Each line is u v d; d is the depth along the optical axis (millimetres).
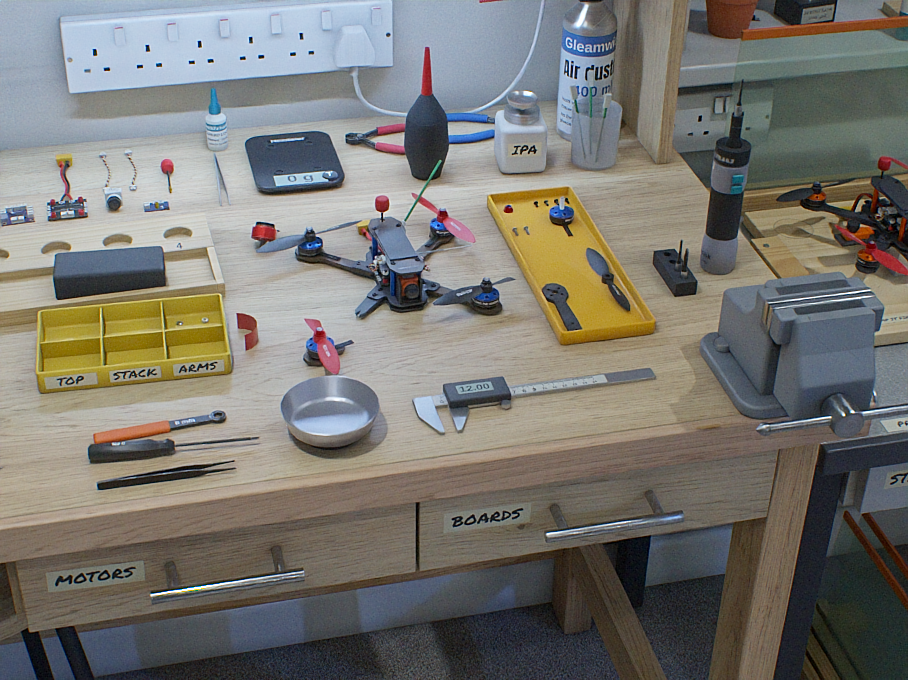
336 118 1882
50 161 1774
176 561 1346
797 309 1310
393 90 1879
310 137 1815
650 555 2447
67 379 1390
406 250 1526
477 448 1340
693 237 1657
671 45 1711
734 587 1643
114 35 1723
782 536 1553
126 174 1751
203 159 1786
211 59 1777
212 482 1294
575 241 1636
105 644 2266
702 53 1943
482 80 1902
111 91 1790
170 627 2279
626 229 1668
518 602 2433
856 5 2091
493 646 2366
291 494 1296
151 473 1290
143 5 1740
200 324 1490
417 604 2379
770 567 1575
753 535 1572
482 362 1450
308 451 1332
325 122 1874
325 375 1427
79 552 1313
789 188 1986
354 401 1374
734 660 1670
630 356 1464
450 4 1833
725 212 1549
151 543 1327
